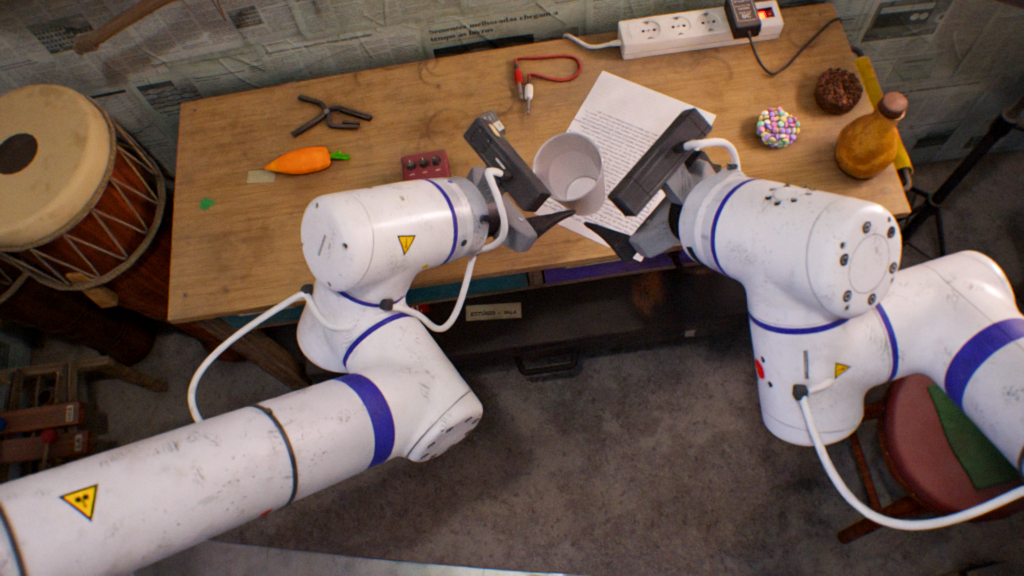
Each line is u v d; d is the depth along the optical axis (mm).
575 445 1801
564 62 1312
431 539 1750
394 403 752
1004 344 614
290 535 1781
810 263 604
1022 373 589
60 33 1181
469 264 902
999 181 1948
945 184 1537
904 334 678
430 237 794
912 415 1300
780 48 1284
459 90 1310
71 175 1128
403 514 1777
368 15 1249
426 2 1238
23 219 1108
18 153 1154
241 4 1186
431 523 1764
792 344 673
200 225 1258
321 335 865
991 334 627
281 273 1211
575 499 1755
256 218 1253
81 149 1145
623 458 1779
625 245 829
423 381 789
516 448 1811
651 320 1602
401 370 788
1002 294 679
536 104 1285
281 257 1222
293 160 1239
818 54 1273
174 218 1268
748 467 1744
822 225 602
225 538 1791
